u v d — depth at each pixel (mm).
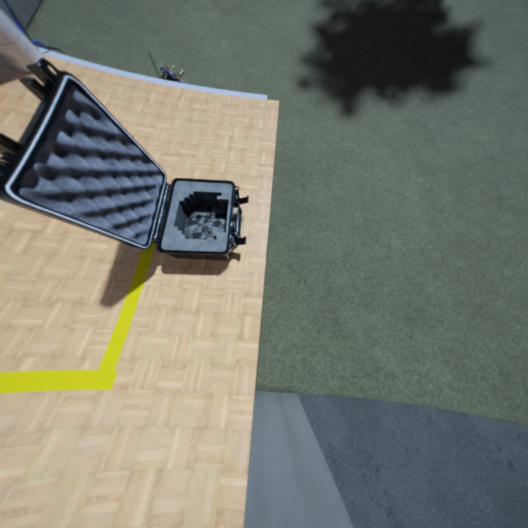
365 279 1232
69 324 357
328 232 1341
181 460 299
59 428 309
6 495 291
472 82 1941
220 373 338
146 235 333
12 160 187
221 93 606
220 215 437
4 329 352
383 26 2227
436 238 1362
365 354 1077
